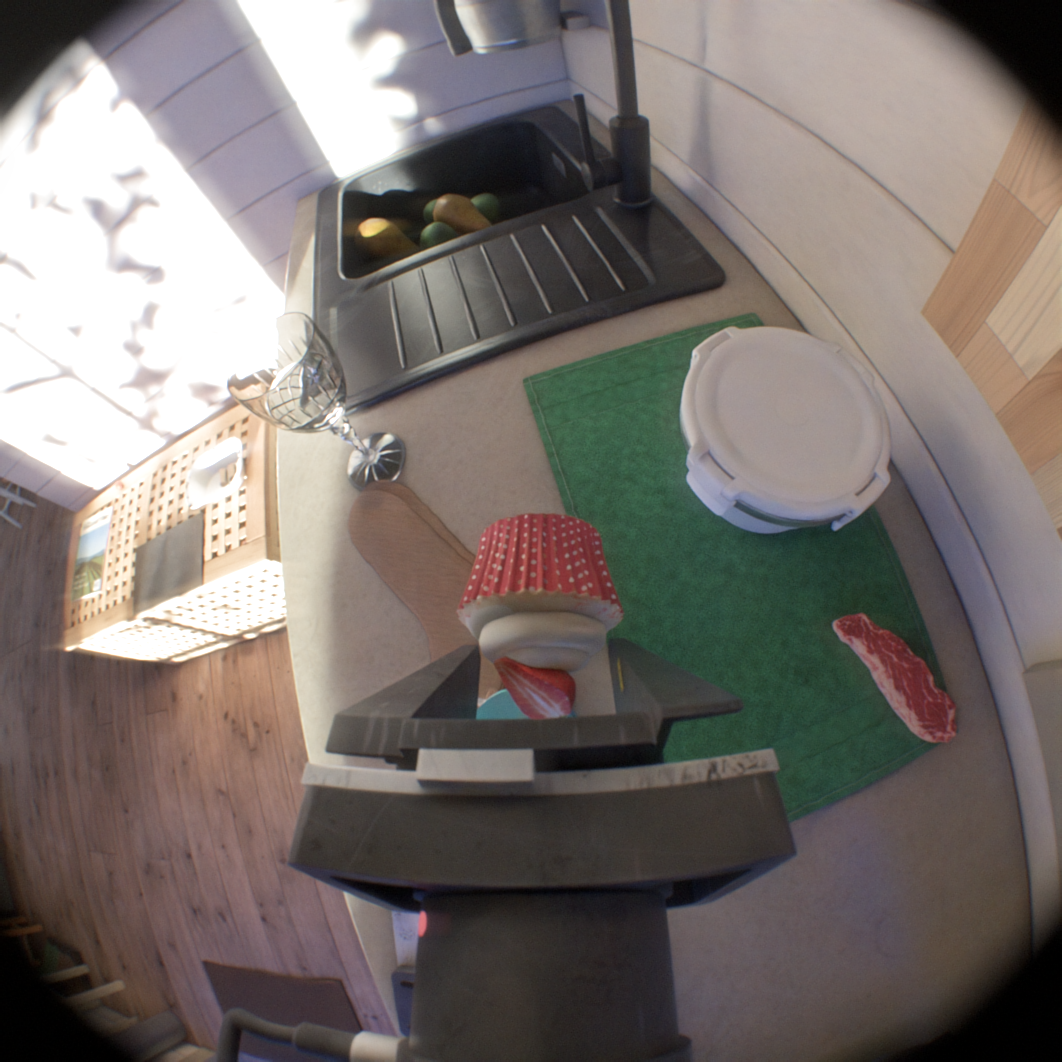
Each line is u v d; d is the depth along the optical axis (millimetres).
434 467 420
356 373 482
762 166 333
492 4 370
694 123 391
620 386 406
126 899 1139
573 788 81
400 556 391
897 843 235
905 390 294
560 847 72
